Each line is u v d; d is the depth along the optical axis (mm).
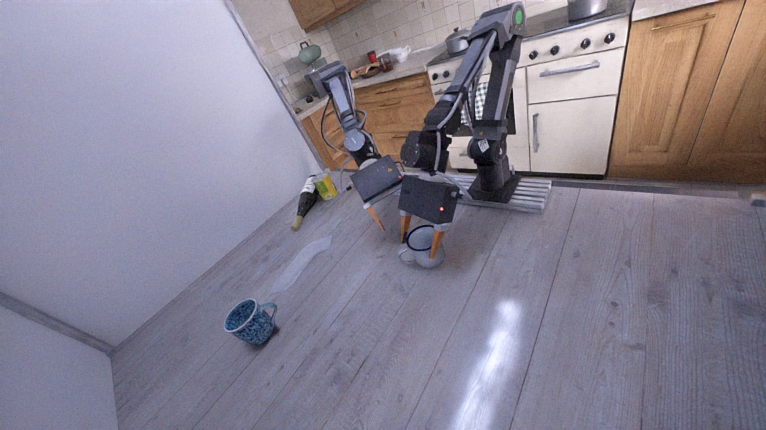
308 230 1009
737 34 965
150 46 841
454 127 549
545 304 497
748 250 447
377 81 2002
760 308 387
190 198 977
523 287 538
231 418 547
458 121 551
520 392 411
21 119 681
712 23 981
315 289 749
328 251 863
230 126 1043
